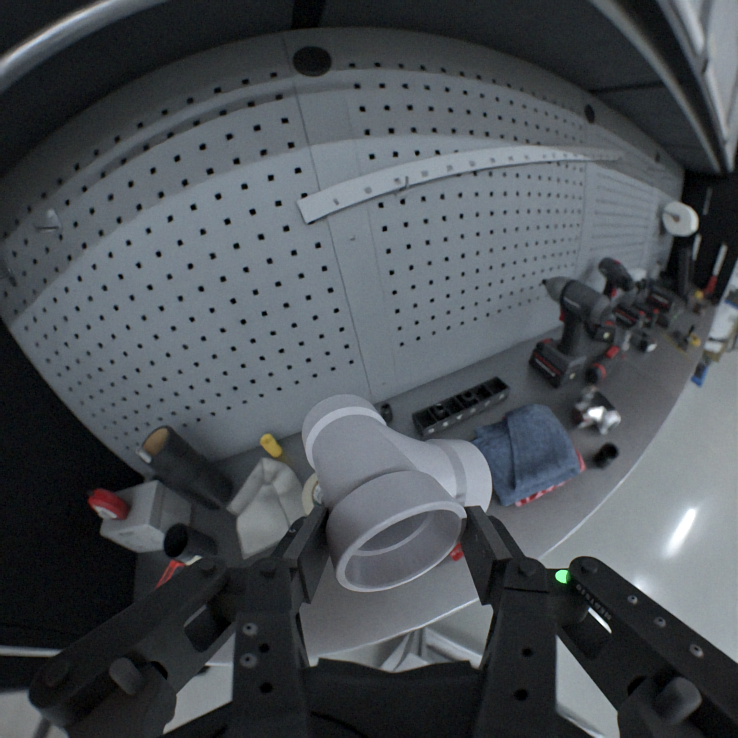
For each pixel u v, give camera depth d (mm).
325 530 85
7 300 138
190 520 392
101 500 243
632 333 562
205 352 364
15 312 156
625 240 554
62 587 122
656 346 491
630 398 403
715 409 884
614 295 492
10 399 151
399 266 397
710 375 1103
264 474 450
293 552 65
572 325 417
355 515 74
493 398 481
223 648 204
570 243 484
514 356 599
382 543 102
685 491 686
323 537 85
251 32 109
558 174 360
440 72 207
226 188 244
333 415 138
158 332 313
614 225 497
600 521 849
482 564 63
